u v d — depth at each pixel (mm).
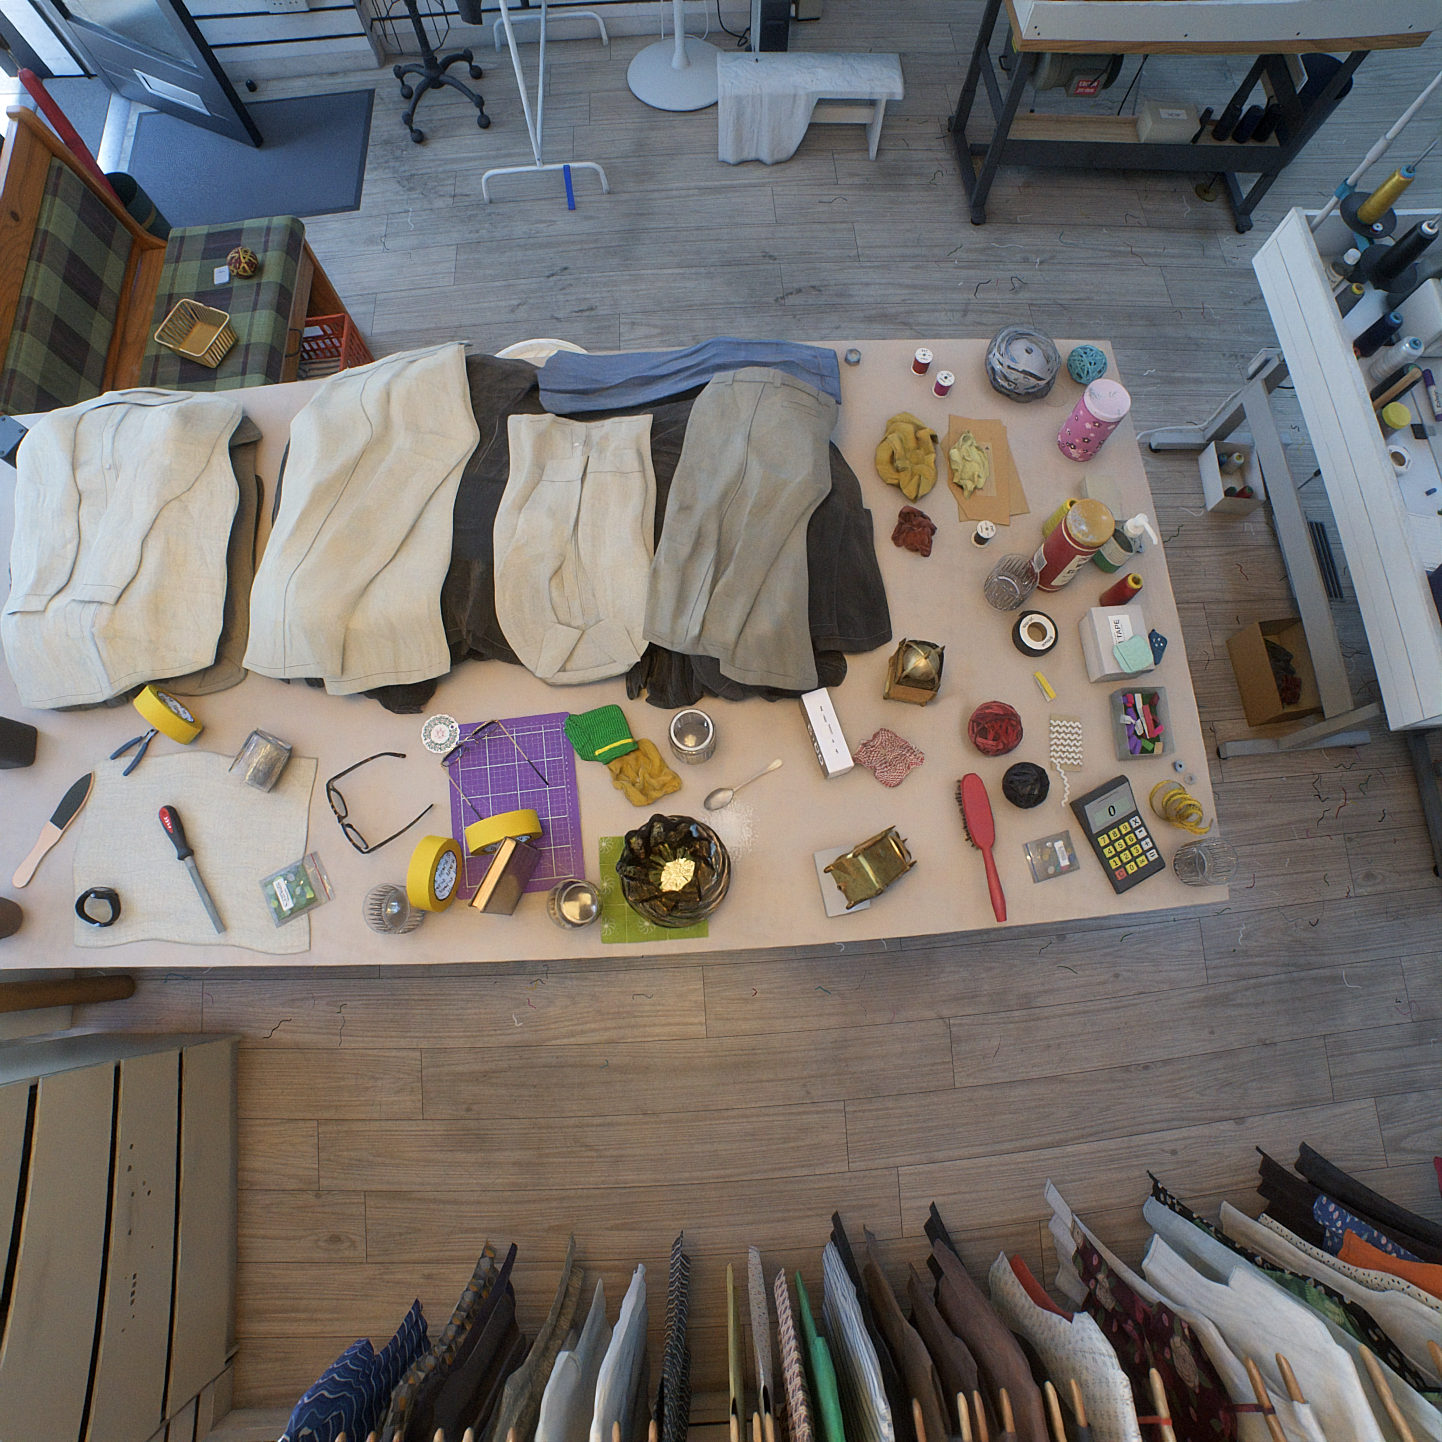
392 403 1394
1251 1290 1227
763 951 2161
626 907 1377
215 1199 1841
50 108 2089
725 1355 1903
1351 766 2286
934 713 1463
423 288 2683
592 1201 1999
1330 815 2249
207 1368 1738
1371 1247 1422
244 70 2916
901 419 1593
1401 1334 1249
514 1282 1944
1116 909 1378
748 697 1469
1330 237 1776
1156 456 2536
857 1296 1540
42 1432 1331
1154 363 2628
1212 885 1387
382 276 2699
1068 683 1478
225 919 1364
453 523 1387
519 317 2649
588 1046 2097
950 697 1471
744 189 2795
